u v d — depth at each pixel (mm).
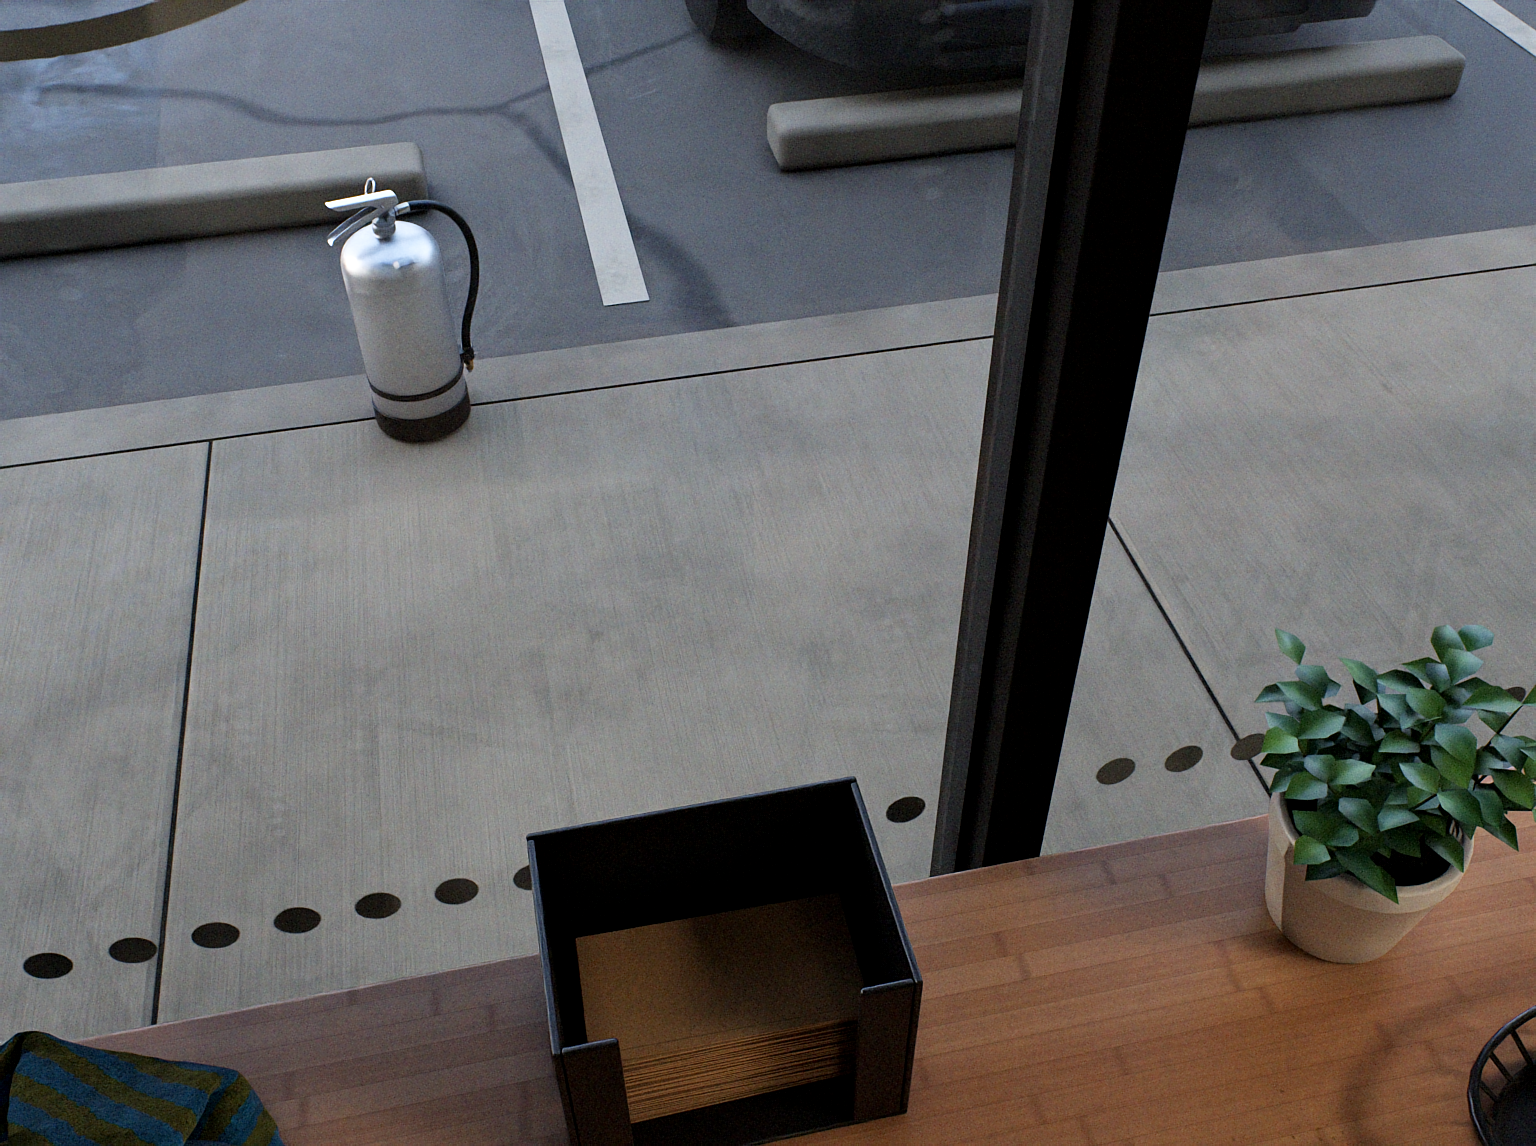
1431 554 2596
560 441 2844
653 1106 878
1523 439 2833
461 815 2189
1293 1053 917
